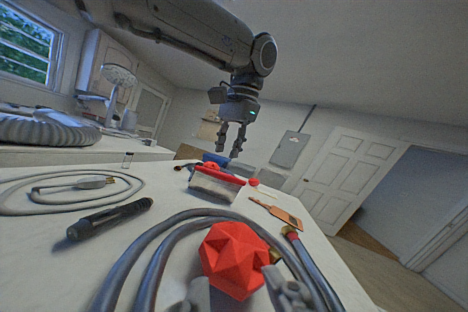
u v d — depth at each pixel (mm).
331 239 1713
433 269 1441
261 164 2155
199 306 66
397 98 1233
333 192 1696
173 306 65
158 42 125
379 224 2203
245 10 842
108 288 100
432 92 1053
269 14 824
